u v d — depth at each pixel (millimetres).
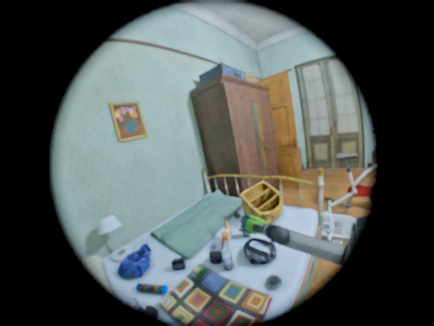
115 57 1241
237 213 1360
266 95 2519
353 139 2901
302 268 715
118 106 1291
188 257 959
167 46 1684
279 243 516
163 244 1174
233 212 1401
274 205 1254
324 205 2113
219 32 2493
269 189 1339
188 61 1941
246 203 1176
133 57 1379
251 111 2057
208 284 730
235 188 1922
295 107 3521
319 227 1179
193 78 2010
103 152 1209
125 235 1322
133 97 1404
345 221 1407
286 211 1257
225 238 964
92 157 1142
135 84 1414
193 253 987
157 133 1608
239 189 1882
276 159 2804
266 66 3651
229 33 2710
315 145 3508
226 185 2015
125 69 1328
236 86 1771
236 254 930
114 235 1134
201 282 747
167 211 1682
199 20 2101
